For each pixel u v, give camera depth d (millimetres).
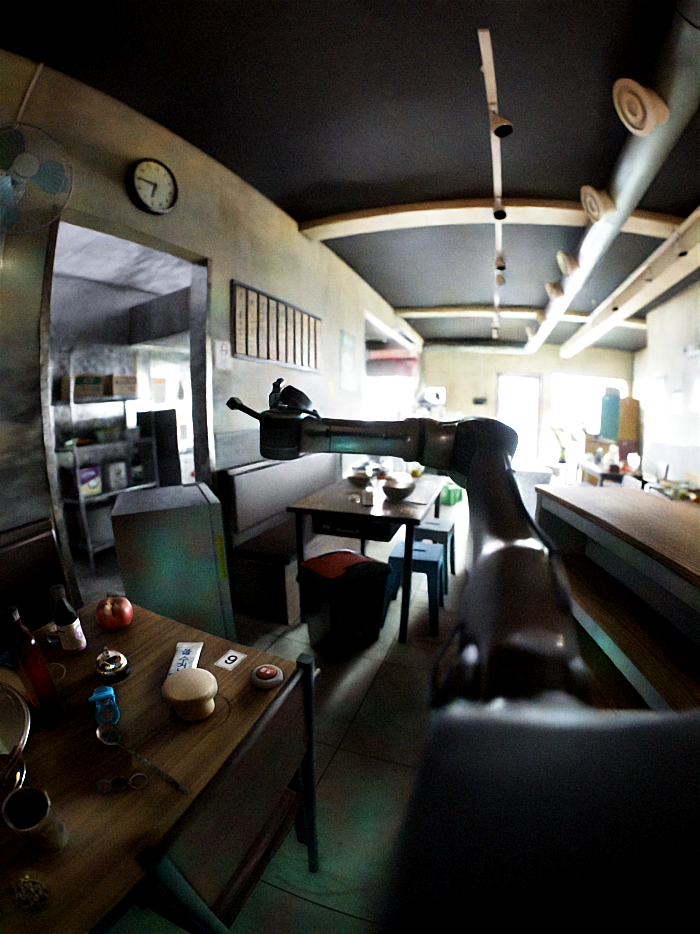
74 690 563
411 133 1328
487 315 4820
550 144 1193
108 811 339
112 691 561
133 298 3120
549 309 3679
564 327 5107
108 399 2701
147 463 3434
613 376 6169
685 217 1353
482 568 322
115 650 650
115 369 3114
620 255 2252
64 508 2781
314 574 1710
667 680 684
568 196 1647
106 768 411
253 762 377
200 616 1537
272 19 575
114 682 605
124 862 271
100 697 494
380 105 1120
